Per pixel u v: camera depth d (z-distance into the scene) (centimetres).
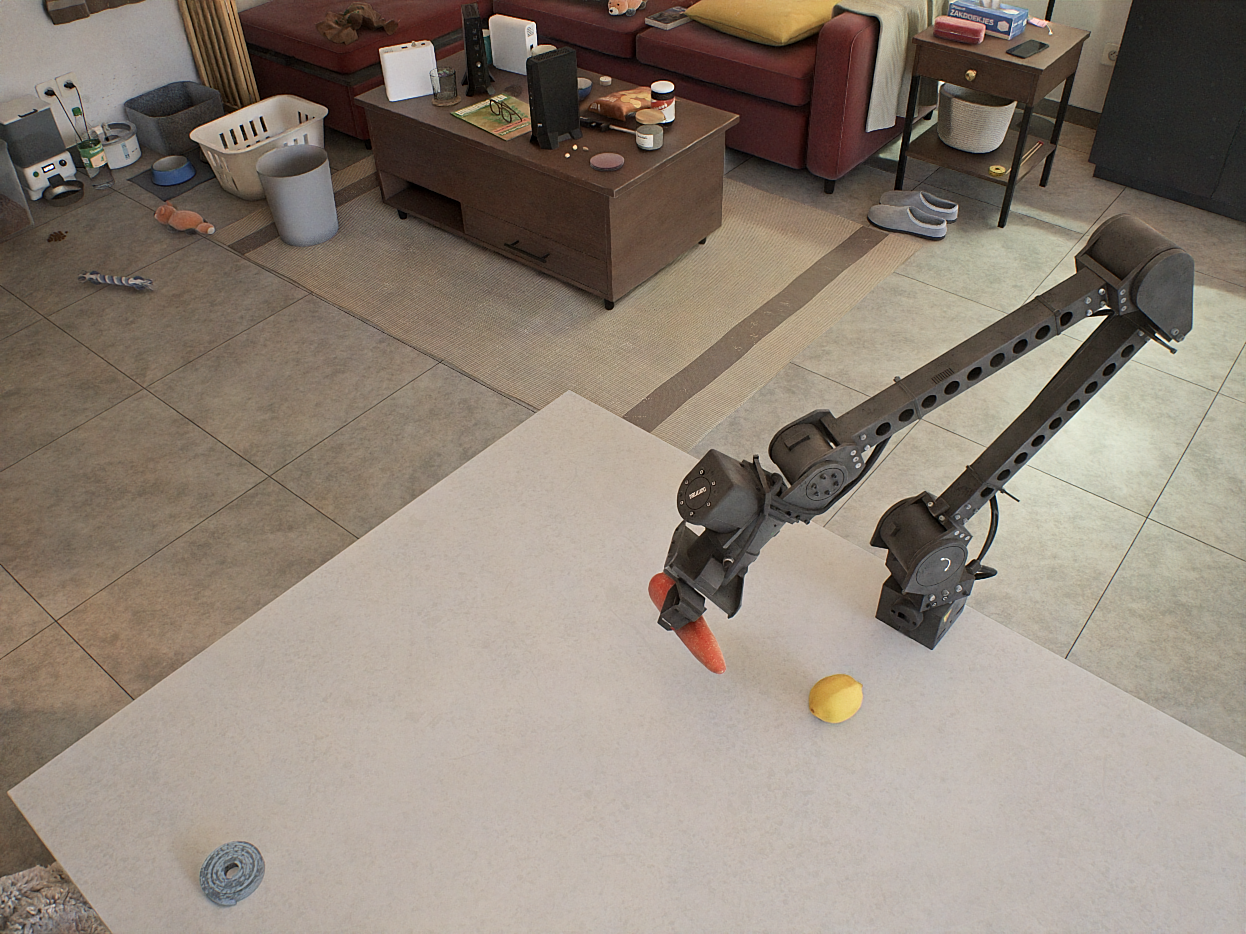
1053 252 330.4
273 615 135.2
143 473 263.5
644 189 291.1
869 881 106.2
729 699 123.6
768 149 362.9
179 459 267.1
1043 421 112.4
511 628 132.6
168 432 275.5
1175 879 104.8
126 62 401.4
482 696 124.9
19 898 167.3
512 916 104.6
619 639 130.8
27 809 114.6
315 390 287.1
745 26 348.5
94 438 274.6
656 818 112.4
